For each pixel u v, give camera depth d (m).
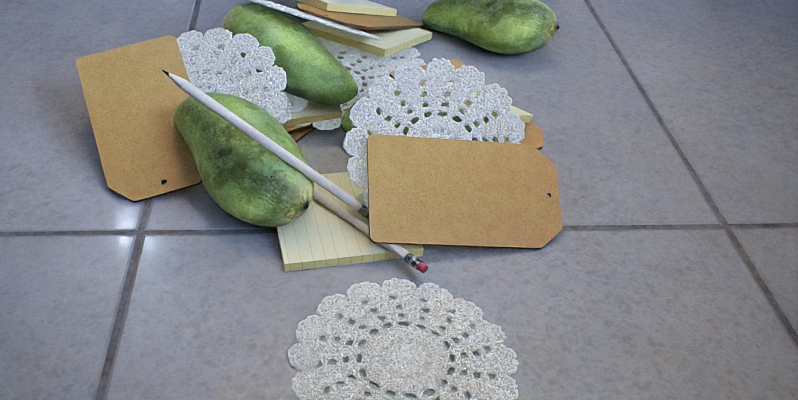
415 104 0.626
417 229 0.588
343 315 0.544
